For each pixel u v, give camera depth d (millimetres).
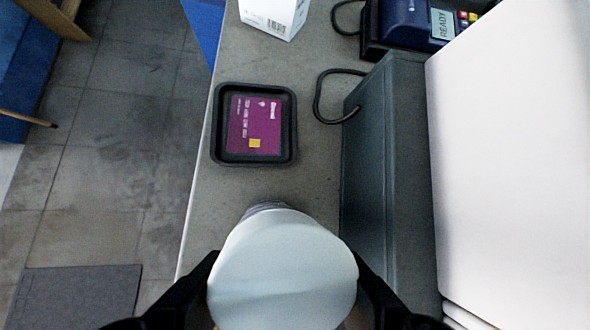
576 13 86
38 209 899
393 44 249
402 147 143
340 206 221
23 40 902
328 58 261
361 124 193
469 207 114
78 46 1061
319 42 263
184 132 1084
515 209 94
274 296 61
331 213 223
